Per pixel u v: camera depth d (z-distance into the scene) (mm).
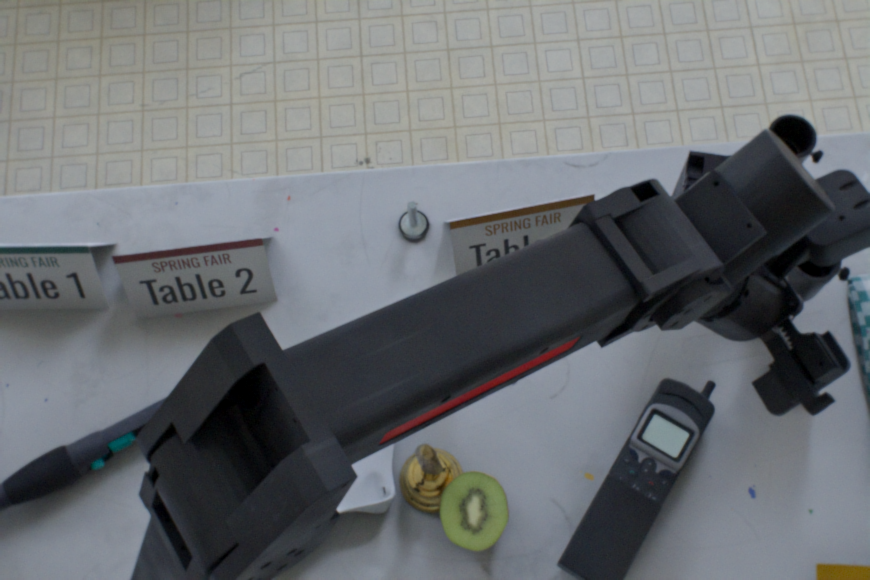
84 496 894
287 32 1896
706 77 1852
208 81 1866
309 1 1917
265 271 923
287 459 462
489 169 989
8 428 915
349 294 950
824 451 897
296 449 461
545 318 538
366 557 874
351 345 497
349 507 862
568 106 1838
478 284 537
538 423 909
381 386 491
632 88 1848
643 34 1883
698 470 893
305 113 1842
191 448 511
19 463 904
